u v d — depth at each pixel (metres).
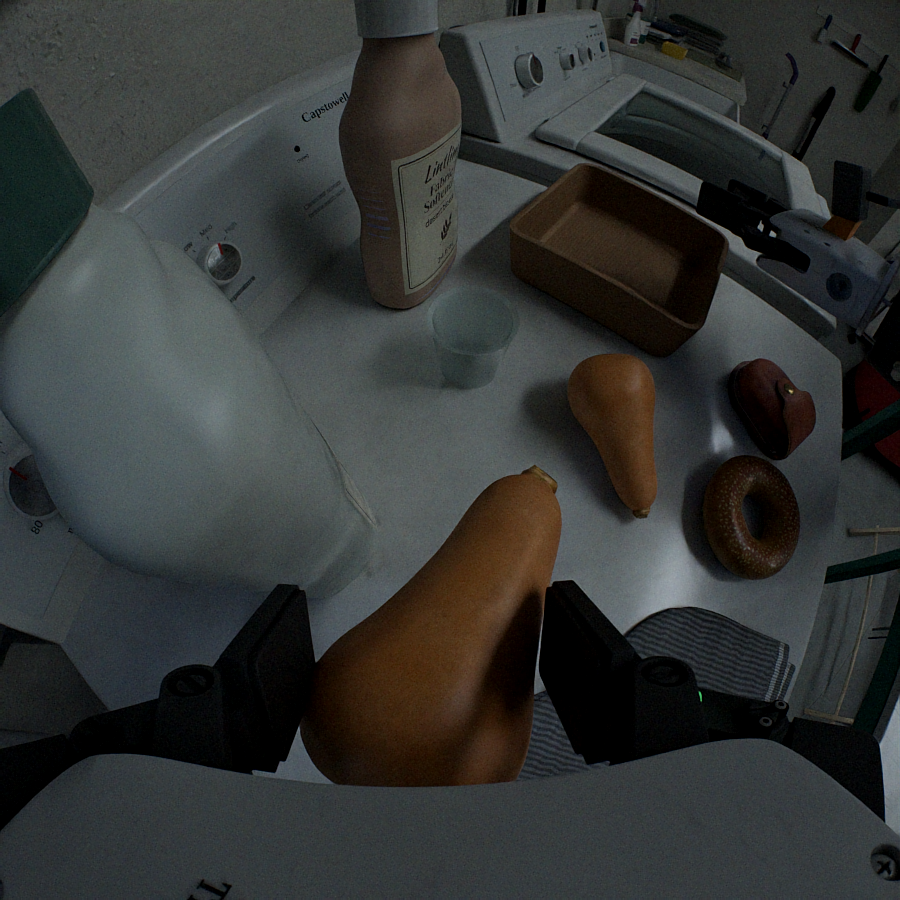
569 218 0.400
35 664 0.362
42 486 0.195
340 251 0.379
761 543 0.253
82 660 0.235
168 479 0.084
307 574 0.183
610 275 0.368
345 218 0.366
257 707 0.066
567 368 0.334
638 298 0.290
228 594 0.265
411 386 0.325
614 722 0.064
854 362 1.517
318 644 0.256
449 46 0.351
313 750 0.083
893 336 0.154
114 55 0.151
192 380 0.086
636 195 0.363
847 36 0.604
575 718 0.078
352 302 0.356
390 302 0.339
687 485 0.299
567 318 0.353
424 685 0.085
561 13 0.452
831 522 0.287
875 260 0.161
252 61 0.279
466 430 0.312
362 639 0.100
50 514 0.204
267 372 0.109
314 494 0.142
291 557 0.152
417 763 0.074
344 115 0.188
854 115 1.008
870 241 1.292
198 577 0.111
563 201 0.377
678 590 0.270
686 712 0.051
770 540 0.256
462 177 0.434
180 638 0.251
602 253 0.380
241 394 0.095
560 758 0.224
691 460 0.307
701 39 1.119
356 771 0.074
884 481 1.275
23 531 0.198
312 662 0.102
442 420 0.315
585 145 0.447
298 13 0.266
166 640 0.249
